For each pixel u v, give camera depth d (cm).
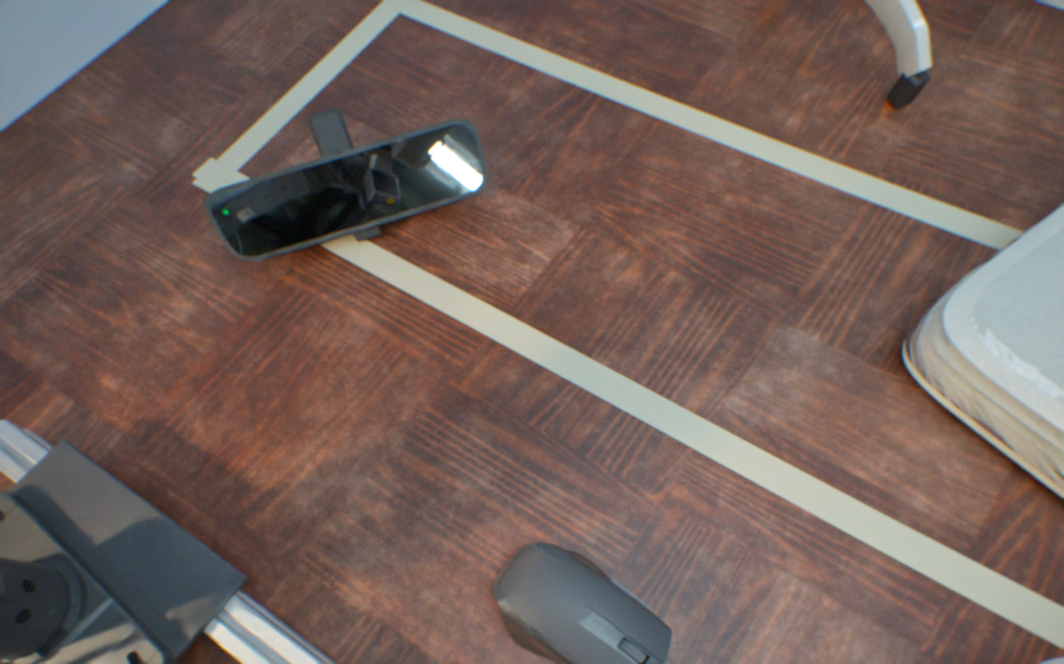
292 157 55.1
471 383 45.7
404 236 51.1
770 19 57.6
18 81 57.3
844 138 52.0
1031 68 53.3
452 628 39.3
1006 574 38.5
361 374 46.5
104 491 40.3
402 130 55.5
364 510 42.6
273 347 47.9
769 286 47.2
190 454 45.0
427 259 50.1
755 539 40.2
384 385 46.1
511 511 41.9
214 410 46.2
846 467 41.6
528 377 45.6
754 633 38.1
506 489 42.5
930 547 39.3
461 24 60.1
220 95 58.5
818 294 46.7
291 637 37.3
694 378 44.7
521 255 49.7
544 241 50.0
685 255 48.7
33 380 48.1
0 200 55.2
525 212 51.2
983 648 37.0
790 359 44.8
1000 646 37.0
